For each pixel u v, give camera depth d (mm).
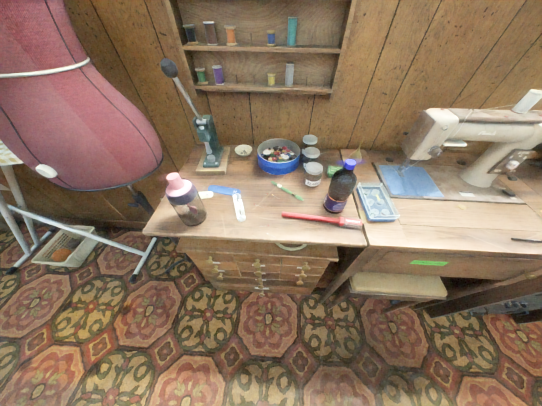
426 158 526
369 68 557
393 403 799
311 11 463
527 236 477
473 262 519
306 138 664
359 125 693
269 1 454
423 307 973
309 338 947
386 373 862
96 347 916
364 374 859
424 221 506
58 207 1239
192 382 837
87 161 433
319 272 732
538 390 829
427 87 587
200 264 739
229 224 497
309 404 795
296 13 468
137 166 503
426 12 463
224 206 538
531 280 617
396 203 549
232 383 836
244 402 797
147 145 509
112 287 1101
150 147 518
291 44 489
